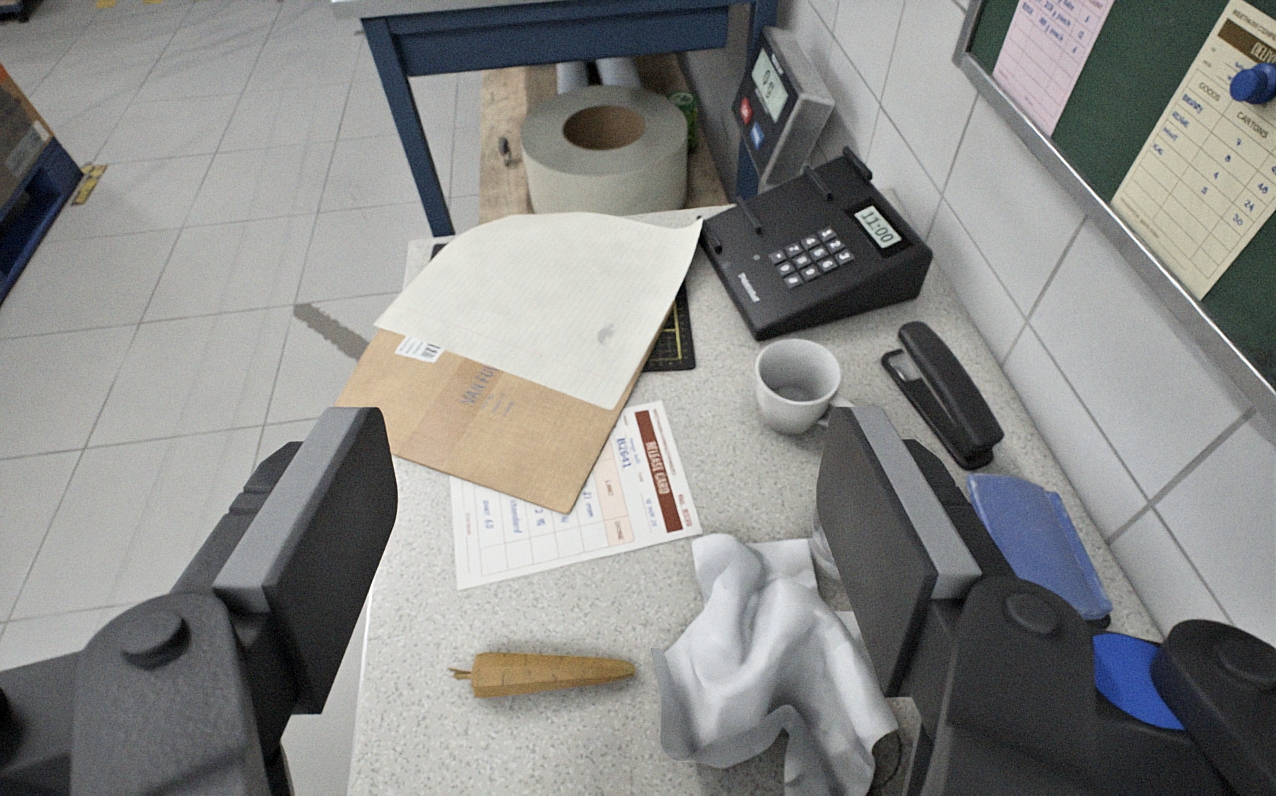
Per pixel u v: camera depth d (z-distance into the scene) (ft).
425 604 1.850
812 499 2.032
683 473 2.090
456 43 3.931
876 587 0.298
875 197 2.548
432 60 3.983
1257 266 1.342
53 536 4.702
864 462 0.313
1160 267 1.549
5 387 5.545
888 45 2.844
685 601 1.845
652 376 2.335
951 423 2.161
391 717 1.673
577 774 1.590
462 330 2.454
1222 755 0.202
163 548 4.634
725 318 2.498
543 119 5.506
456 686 1.717
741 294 2.478
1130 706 0.221
